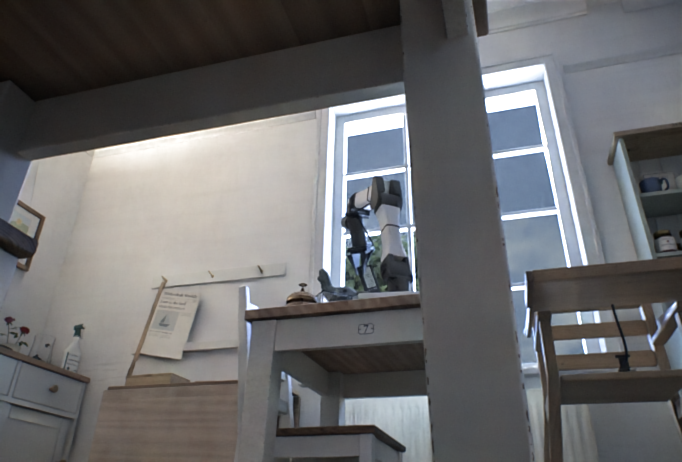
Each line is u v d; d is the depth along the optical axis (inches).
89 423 107.22
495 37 124.07
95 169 141.75
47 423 100.66
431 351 16.00
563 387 57.83
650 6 115.71
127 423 89.97
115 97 28.26
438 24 21.85
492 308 16.07
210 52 26.75
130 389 92.81
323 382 77.69
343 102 24.54
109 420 91.17
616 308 70.79
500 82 120.85
